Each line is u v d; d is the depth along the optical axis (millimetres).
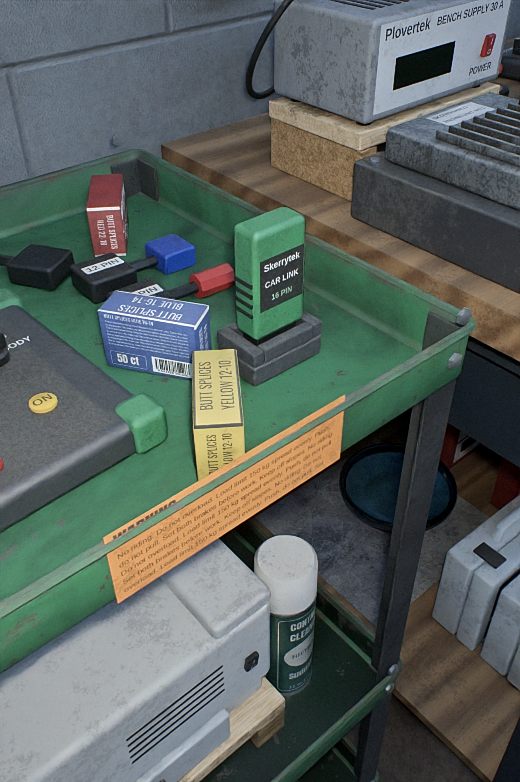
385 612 767
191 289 612
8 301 566
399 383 480
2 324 546
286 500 1403
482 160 619
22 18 741
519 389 748
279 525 1354
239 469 402
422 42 710
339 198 778
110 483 455
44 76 783
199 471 446
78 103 823
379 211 706
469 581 1085
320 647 862
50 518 433
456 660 1141
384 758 1203
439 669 1130
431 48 722
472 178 632
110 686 588
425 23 700
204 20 876
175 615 638
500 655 1099
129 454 468
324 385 529
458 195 639
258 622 648
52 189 728
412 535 641
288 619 722
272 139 826
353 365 547
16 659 359
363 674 835
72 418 461
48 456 434
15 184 702
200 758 697
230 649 637
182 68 888
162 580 659
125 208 711
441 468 1395
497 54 798
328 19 695
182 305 522
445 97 799
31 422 458
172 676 597
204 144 904
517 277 615
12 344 525
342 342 571
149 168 758
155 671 598
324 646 863
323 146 768
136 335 522
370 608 1214
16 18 738
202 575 647
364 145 728
